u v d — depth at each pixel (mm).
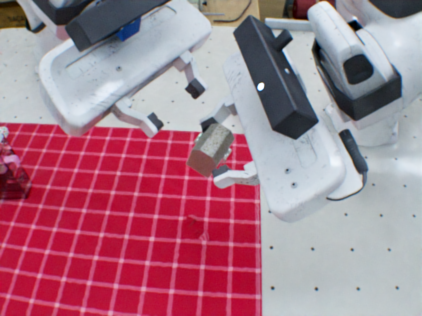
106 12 267
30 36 1102
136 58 339
